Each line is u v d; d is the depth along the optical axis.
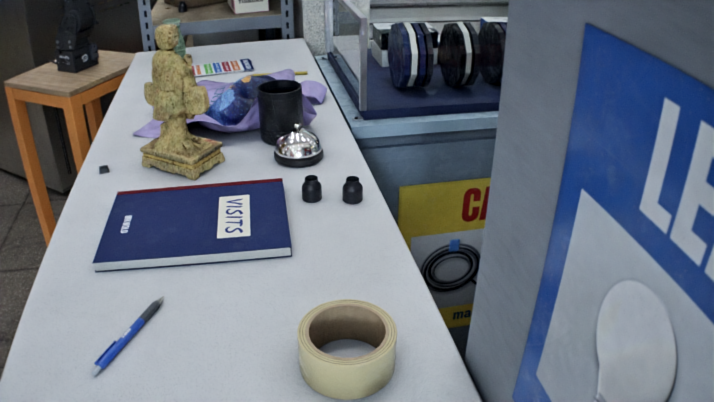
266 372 0.580
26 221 2.621
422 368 0.583
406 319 0.649
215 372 0.579
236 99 1.126
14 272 2.264
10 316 2.019
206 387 0.561
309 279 0.715
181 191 0.877
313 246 0.777
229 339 0.622
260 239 0.763
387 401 0.546
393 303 0.674
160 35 0.866
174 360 0.592
